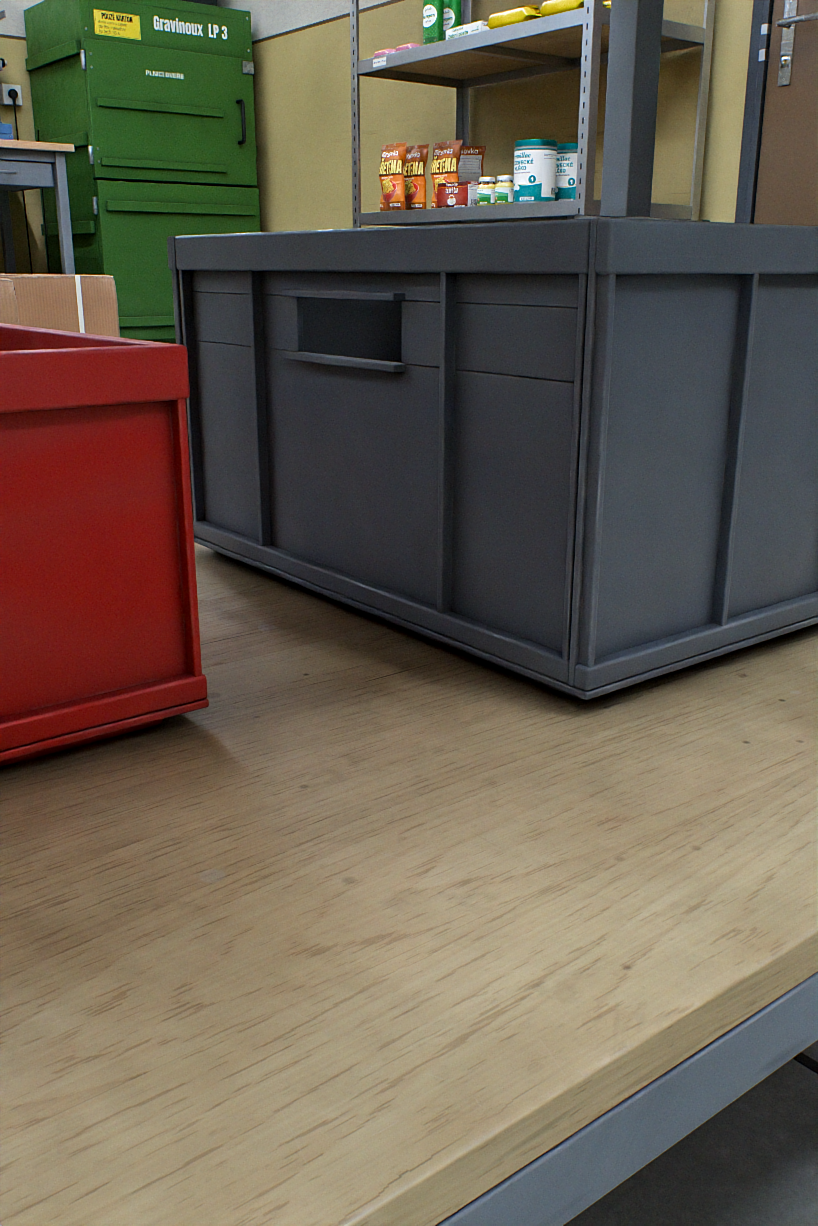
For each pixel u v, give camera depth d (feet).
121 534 1.510
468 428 1.797
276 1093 0.918
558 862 1.276
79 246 16.041
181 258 2.396
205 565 2.533
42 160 14.381
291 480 2.258
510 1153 0.899
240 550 2.431
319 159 15.768
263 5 16.147
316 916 1.168
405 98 14.085
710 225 1.580
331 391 2.086
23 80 16.406
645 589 1.728
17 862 1.272
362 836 1.332
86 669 1.525
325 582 2.179
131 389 1.441
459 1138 0.872
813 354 1.859
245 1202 0.812
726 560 1.812
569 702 1.744
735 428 1.751
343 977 1.068
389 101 14.340
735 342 1.721
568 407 1.614
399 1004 1.030
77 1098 0.912
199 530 2.571
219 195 16.329
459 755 1.554
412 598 1.991
